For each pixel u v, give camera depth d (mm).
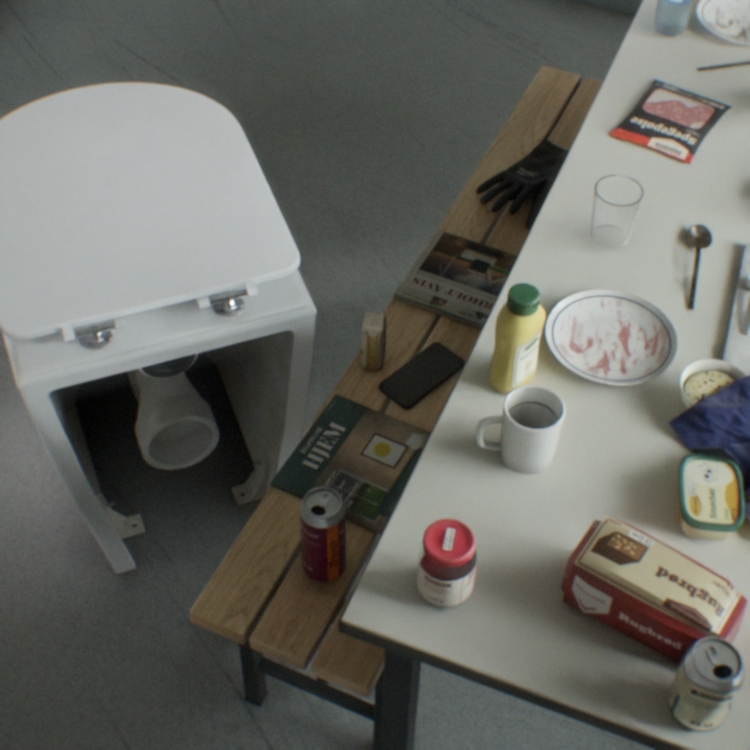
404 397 2109
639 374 1755
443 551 1442
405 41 3642
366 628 1492
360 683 1760
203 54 3584
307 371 2176
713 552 1570
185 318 2043
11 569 2407
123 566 2389
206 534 2467
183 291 2032
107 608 2351
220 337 2039
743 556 1567
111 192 2198
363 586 1531
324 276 2969
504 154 2571
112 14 3719
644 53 2314
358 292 2933
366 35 3660
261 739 2179
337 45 3623
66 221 2145
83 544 2448
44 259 2080
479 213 2445
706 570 1456
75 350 1992
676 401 1739
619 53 2313
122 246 2104
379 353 2125
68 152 2272
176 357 2035
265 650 1809
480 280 2302
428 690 2246
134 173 2234
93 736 2179
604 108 2198
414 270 2318
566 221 1993
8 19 3694
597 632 1491
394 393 2115
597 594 1451
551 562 1557
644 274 1912
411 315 2253
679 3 2288
